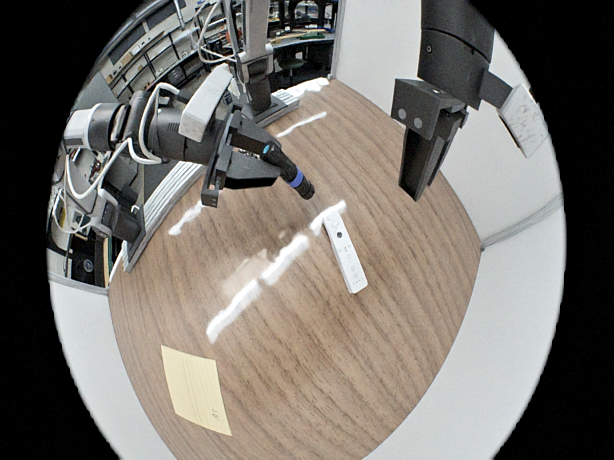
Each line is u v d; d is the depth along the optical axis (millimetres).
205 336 258
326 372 251
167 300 269
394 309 282
